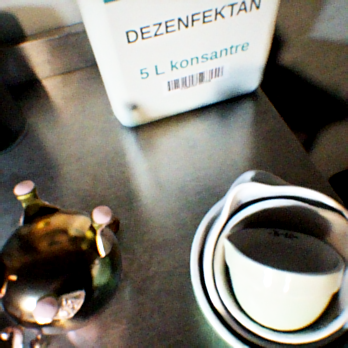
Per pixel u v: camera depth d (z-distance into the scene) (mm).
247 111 338
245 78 318
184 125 334
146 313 238
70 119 350
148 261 259
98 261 199
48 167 317
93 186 301
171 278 251
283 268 195
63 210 222
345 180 1153
